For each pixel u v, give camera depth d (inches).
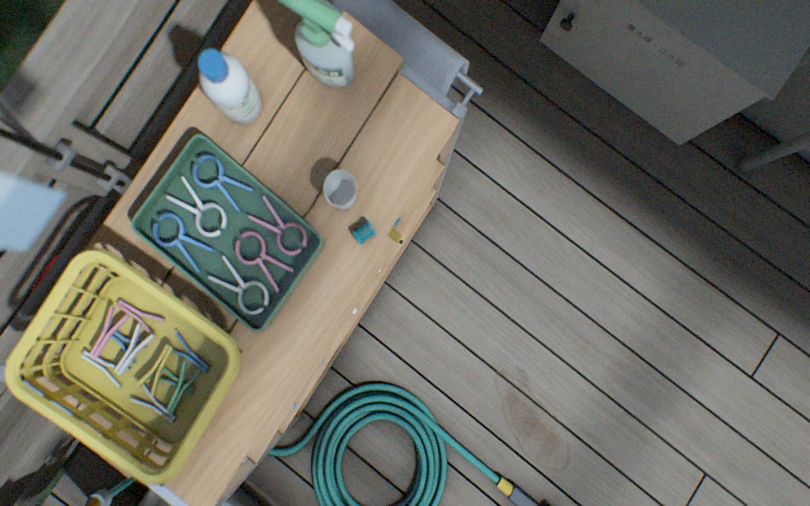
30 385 35.40
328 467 70.59
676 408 72.17
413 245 73.15
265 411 37.90
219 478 37.69
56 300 34.84
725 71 53.86
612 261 73.07
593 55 64.60
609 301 72.82
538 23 74.60
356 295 50.92
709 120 61.16
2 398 48.60
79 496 71.63
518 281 72.93
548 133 73.88
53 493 72.09
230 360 34.58
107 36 31.38
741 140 73.84
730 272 73.01
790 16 52.77
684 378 72.36
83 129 35.76
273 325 38.18
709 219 73.76
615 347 72.53
